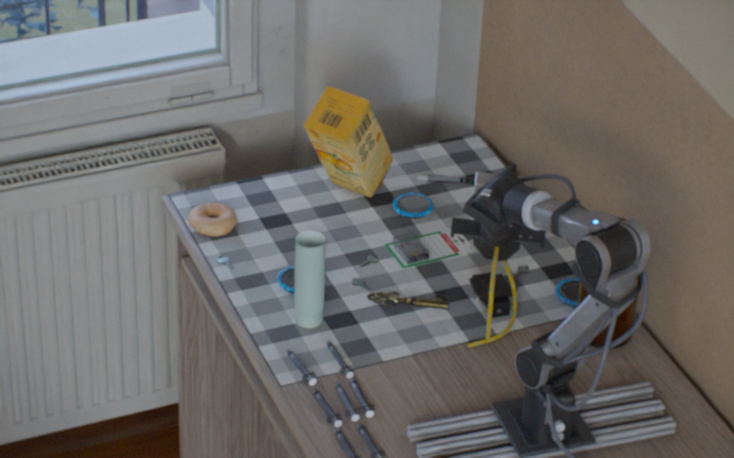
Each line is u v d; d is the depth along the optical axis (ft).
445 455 10.034
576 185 11.573
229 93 12.886
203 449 13.015
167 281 13.095
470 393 10.459
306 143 13.199
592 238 9.101
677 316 10.724
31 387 13.128
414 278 11.280
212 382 12.728
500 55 12.215
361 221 11.731
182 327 12.382
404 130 13.392
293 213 11.775
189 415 12.804
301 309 10.799
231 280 11.205
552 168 11.832
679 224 10.506
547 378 9.845
